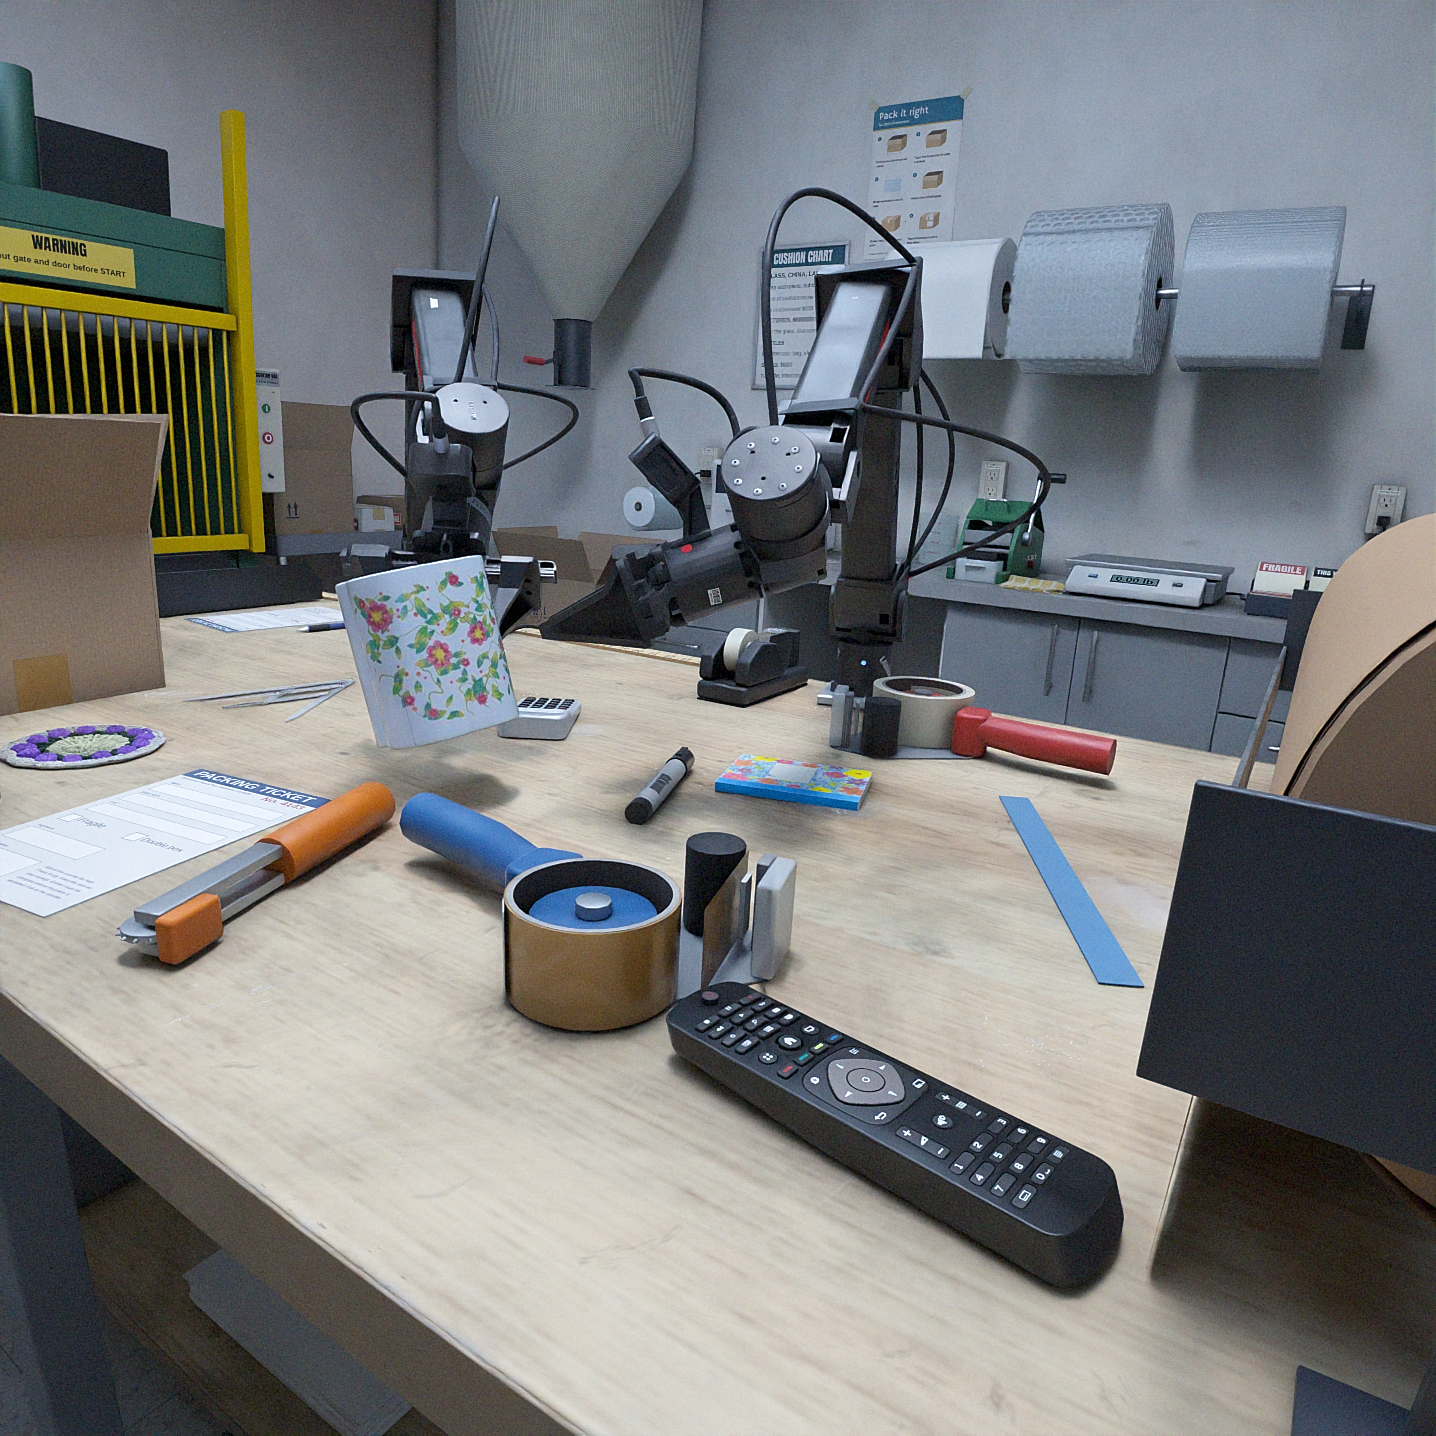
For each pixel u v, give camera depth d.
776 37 2.905
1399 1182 0.266
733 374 3.222
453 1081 0.391
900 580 1.007
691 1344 0.277
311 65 3.233
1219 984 0.244
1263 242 1.988
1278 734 2.038
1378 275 2.218
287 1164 0.338
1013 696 2.343
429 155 3.712
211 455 2.611
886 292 0.791
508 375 3.762
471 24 2.599
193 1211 0.355
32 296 2.047
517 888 0.461
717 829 0.681
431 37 3.606
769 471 0.599
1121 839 0.702
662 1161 0.352
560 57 2.522
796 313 3.050
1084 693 2.206
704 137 3.106
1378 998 0.224
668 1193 0.336
